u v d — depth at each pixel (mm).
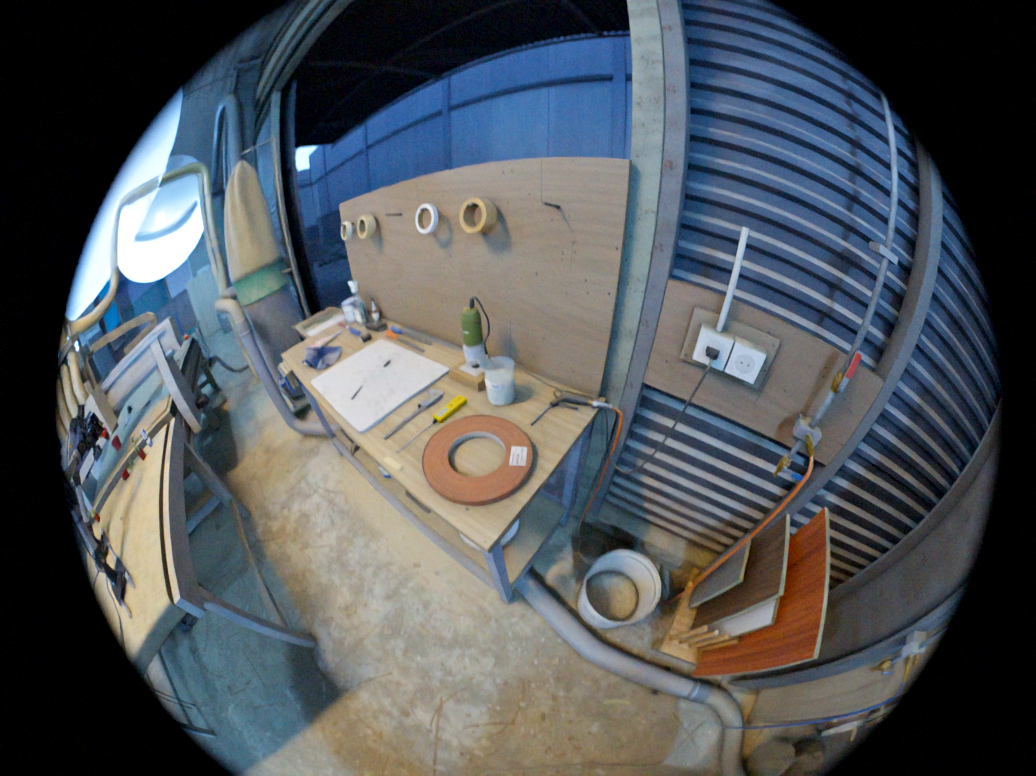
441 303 1105
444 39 1174
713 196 480
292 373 1113
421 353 1148
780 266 484
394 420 846
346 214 1131
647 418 980
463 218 727
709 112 339
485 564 1118
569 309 803
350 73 1346
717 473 938
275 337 1636
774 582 541
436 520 1270
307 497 1496
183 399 950
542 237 712
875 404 374
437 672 865
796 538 653
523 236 740
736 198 447
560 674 884
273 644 741
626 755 527
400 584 1178
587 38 1138
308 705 551
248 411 2119
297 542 1249
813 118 165
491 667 907
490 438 797
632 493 1277
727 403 691
